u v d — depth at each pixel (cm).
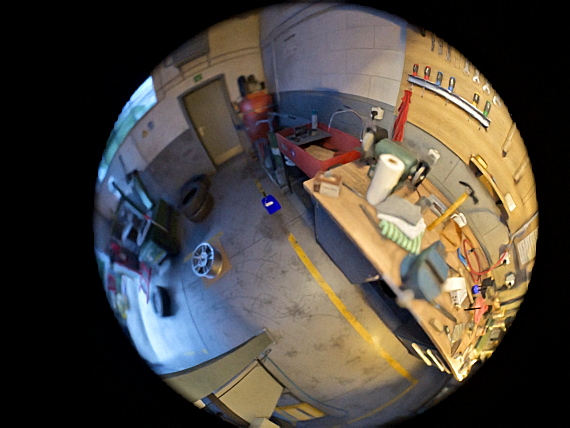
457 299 25.4
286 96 127.8
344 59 40.8
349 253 73.4
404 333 63.8
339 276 122.9
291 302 109.7
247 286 116.1
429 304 31.5
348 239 64.6
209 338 72.7
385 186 45.2
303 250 138.2
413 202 58.2
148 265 102.4
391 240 47.8
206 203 156.6
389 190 47.0
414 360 53.2
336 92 74.5
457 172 39.7
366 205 57.0
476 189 30.9
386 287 96.8
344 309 104.9
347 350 80.0
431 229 47.3
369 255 45.4
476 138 16.9
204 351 57.6
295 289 116.8
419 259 36.3
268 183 193.3
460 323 19.4
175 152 122.4
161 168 113.4
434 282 23.4
